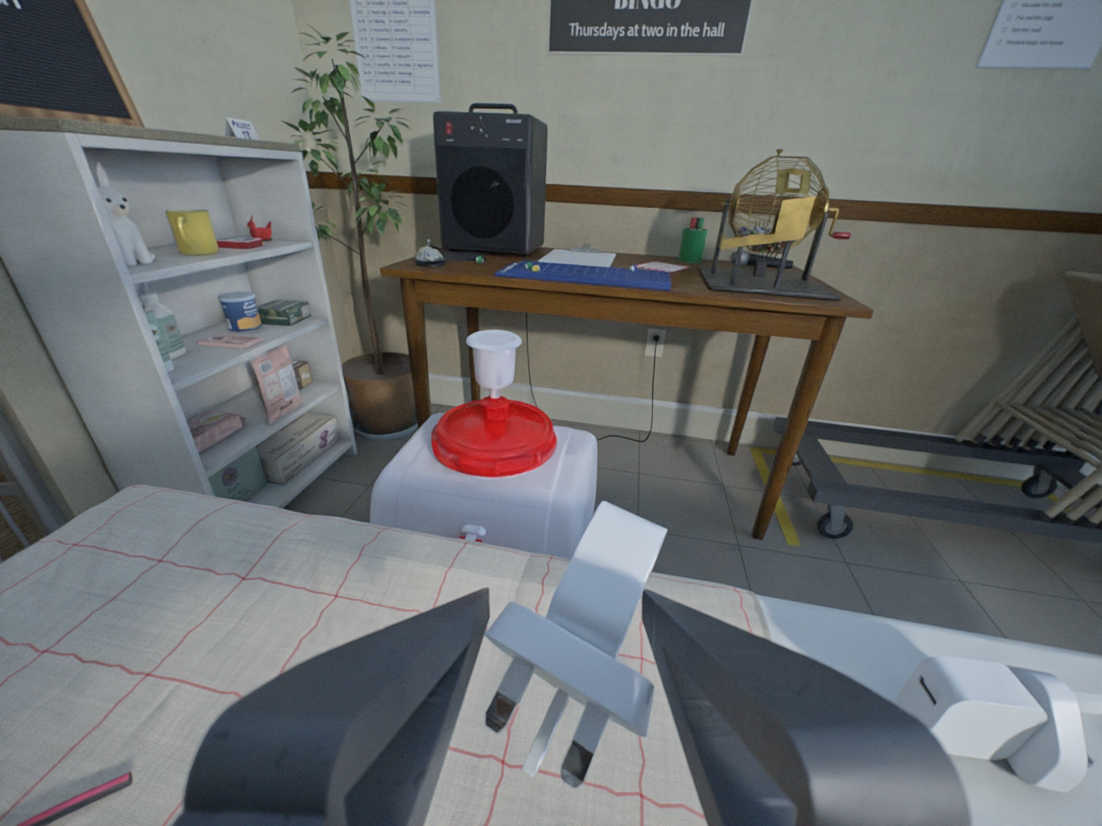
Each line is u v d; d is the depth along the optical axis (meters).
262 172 1.267
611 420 1.965
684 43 1.351
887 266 1.519
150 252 0.978
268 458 1.366
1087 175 1.321
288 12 1.485
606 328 1.796
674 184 1.526
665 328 1.752
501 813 0.181
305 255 1.357
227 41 1.289
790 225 1.024
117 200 0.890
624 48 1.383
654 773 0.196
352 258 1.861
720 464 1.748
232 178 1.291
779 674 0.076
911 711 0.215
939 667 0.205
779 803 0.084
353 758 0.063
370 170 1.536
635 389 1.891
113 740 0.197
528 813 0.182
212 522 0.311
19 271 0.878
